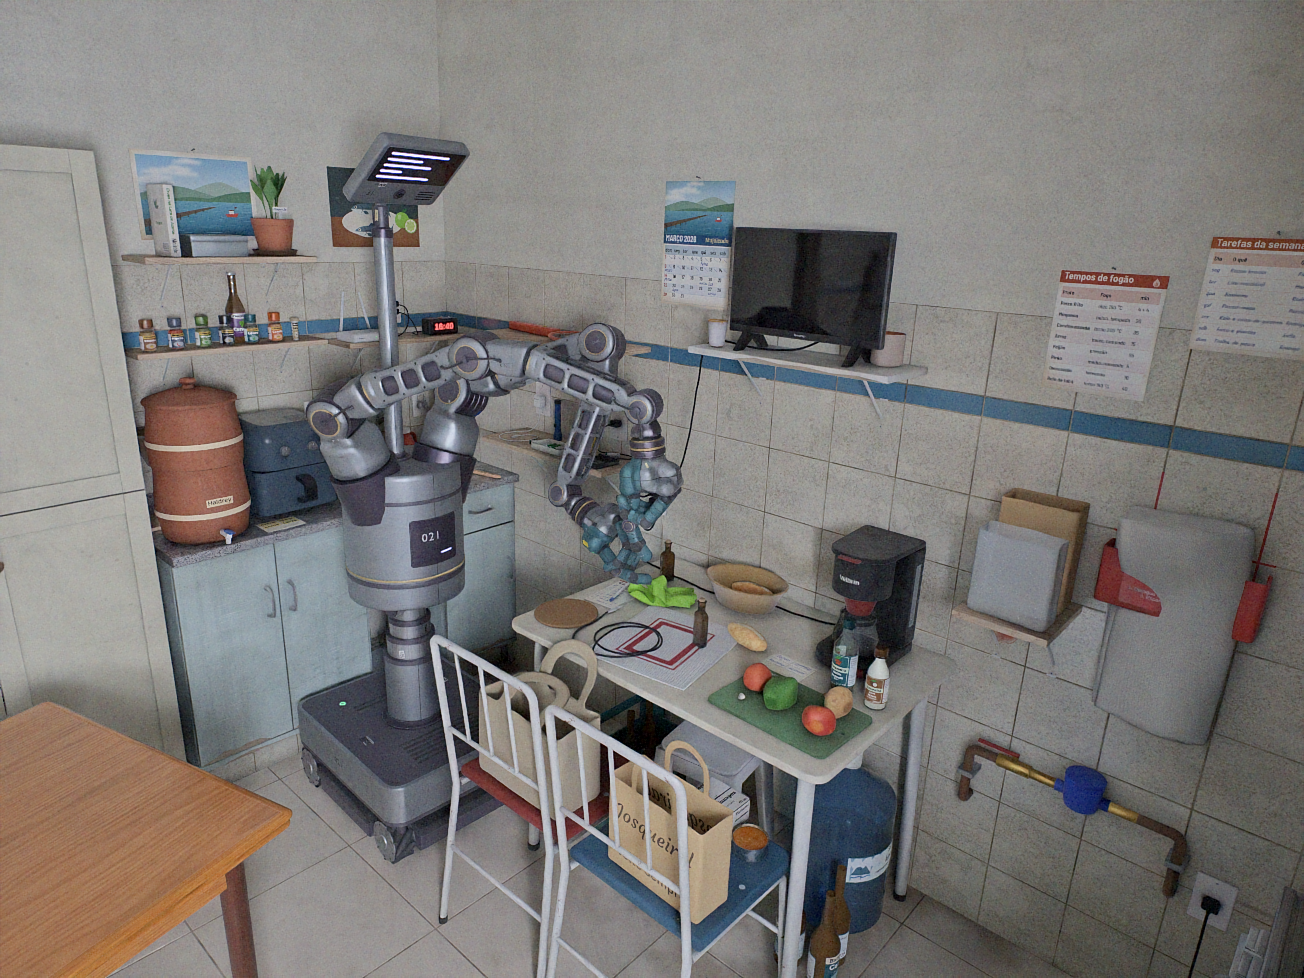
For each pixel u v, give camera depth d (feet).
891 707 6.478
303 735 9.006
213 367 9.215
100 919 4.446
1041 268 6.209
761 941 7.405
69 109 7.777
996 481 6.739
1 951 4.238
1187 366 5.710
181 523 8.120
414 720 8.725
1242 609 5.575
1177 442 5.836
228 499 8.248
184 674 8.443
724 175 7.899
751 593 7.759
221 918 7.458
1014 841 7.259
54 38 7.581
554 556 10.751
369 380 7.080
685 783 5.960
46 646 7.335
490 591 11.122
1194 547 5.540
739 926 7.555
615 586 8.407
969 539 6.988
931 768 7.666
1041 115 6.007
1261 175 5.248
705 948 5.614
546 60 9.133
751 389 8.168
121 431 7.367
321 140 9.537
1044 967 7.237
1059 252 6.107
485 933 7.393
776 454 8.123
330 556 9.261
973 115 6.314
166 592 8.301
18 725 6.065
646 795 5.234
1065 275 6.093
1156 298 5.740
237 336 9.083
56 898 4.571
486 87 9.863
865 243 6.637
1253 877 6.062
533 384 10.351
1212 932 6.324
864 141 6.921
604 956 7.202
